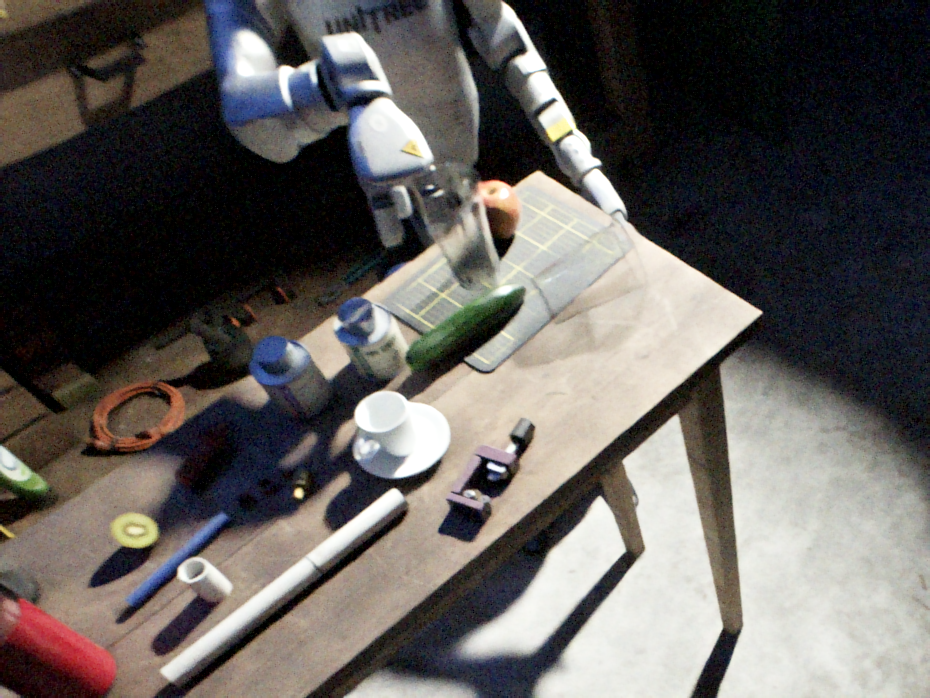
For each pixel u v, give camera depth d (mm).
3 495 2075
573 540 2142
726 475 1524
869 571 2049
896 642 1968
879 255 2464
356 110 1037
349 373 1235
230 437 1201
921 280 2415
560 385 1202
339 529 1126
